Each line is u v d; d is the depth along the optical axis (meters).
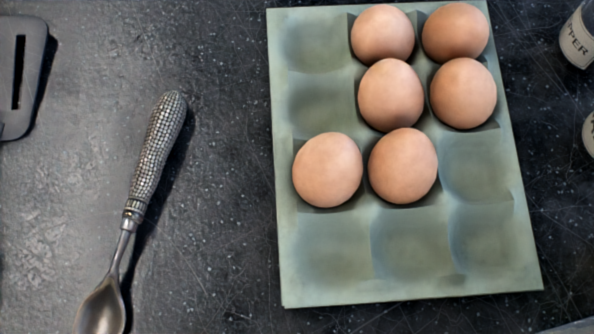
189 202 0.405
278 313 0.382
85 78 0.434
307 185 0.368
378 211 0.376
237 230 0.400
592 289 0.392
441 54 0.409
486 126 0.404
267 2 0.459
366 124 0.405
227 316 0.381
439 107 0.395
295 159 0.380
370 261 0.371
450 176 0.408
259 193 0.408
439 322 0.383
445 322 0.383
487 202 0.387
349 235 0.387
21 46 0.441
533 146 0.425
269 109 0.429
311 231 0.385
